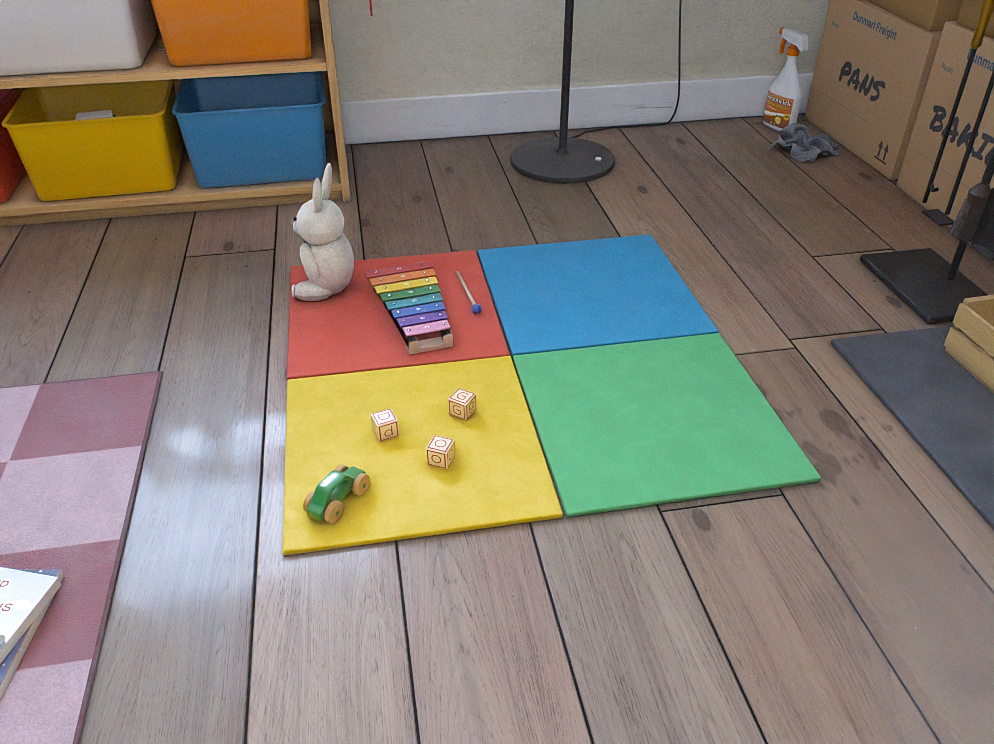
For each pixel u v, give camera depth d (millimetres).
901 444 1363
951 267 1732
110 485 1279
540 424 1386
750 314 1670
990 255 1579
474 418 1399
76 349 1576
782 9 2381
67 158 1913
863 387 1483
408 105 2333
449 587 1133
